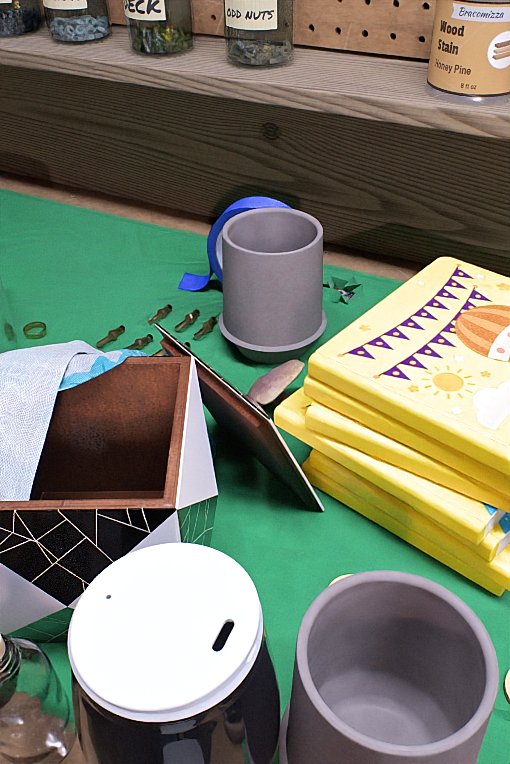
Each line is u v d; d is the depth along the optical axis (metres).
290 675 0.392
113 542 0.345
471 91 0.526
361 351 0.433
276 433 0.399
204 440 0.413
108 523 0.340
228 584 0.277
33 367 0.415
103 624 0.268
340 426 0.431
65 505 0.339
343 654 0.350
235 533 0.469
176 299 0.689
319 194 0.739
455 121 0.532
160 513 0.337
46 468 0.480
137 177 0.838
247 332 0.579
